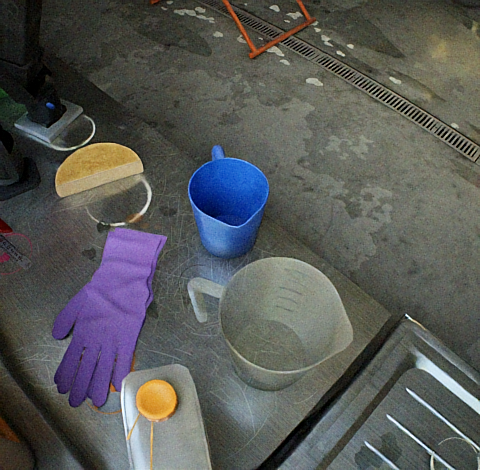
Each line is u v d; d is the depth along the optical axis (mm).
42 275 610
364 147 1956
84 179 667
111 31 2419
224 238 566
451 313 1542
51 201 677
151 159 723
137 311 580
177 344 562
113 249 628
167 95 2117
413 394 534
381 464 491
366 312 588
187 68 2229
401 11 2606
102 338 560
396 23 2523
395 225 1739
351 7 2599
